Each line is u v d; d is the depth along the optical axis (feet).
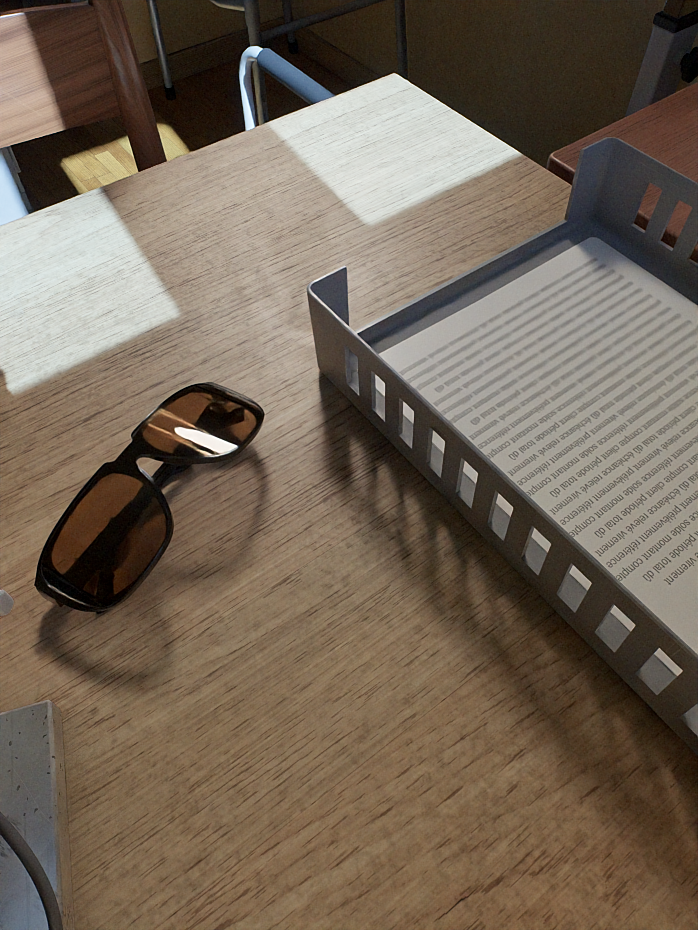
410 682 1.108
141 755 1.049
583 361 1.453
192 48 6.990
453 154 1.938
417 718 1.077
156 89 7.025
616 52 4.652
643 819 0.996
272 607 1.182
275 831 0.990
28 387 1.464
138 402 1.439
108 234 1.749
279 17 7.350
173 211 1.801
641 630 0.977
